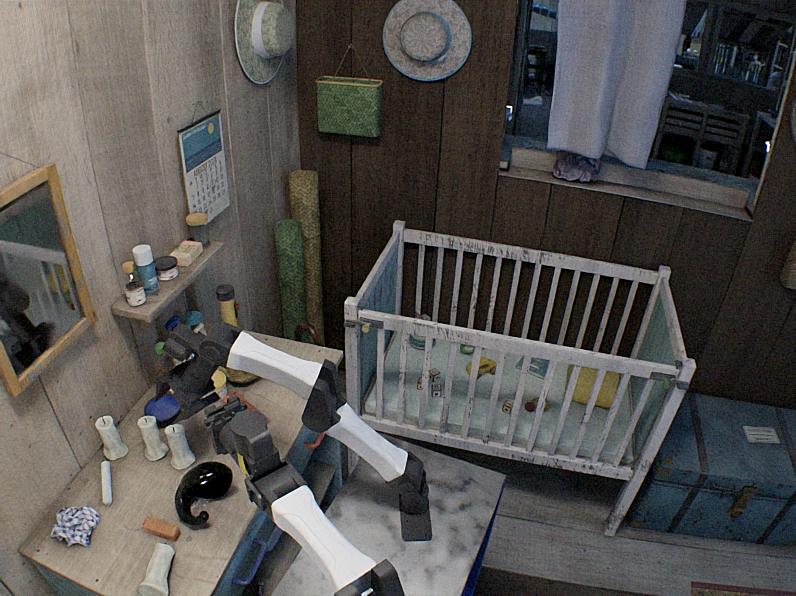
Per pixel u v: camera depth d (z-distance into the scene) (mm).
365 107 2016
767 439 1996
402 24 1877
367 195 2305
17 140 936
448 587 1143
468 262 2346
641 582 1909
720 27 5148
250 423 866
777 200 1827
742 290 2058
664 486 1958
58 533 1067
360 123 2059
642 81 1683
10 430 1034
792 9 4493
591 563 1993
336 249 2487
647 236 2067
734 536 2013
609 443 1945
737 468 1882
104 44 1100
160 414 1431
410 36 1827
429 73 1947
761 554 1960
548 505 2228
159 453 1315
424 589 1138
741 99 5162
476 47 1869
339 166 2264
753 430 2042
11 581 1047
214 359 1106
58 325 1114
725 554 1979
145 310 1303
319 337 1736
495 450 1993
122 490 1234
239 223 1903
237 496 1250
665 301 1963
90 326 1257
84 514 1144
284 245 2083
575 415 2060
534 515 2188
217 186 1678
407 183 2229
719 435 2027
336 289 2607
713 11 4782
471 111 2002
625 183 2090
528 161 2156
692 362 1598
